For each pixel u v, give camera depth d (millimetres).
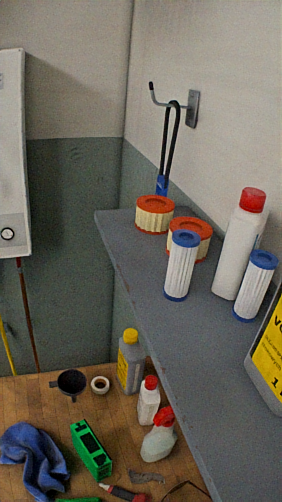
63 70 1083
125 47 1091
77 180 1355
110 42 1066
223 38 538
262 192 421
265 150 494
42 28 964
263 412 327
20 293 1596
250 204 416
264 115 479
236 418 322
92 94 1168
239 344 419
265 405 335
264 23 412
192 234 453
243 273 463
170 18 736
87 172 1348
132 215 724
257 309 448
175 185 860
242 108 533
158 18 809
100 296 1757
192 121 709
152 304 479
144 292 501
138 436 860
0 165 939
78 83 1129
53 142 1234
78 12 962
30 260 1507
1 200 1003
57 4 919
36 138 1204
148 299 488
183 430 324
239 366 386
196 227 593
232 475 262
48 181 1320
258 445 291
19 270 1375
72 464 765
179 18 689
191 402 340
